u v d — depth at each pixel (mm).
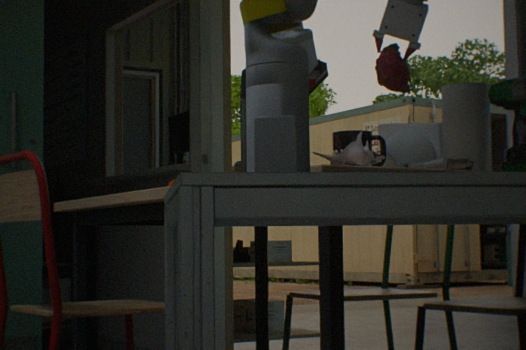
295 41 2008
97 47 5604
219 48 4309
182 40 7559
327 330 1594
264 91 1295
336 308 1596
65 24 6130
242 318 4757
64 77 6073
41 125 3786
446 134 2117
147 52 7611
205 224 1068
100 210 2553
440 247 12655
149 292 4833
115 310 2229
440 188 1112
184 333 1054
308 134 1317
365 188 1099
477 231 13031
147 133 7497
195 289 1067
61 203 2686
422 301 9651
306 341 5767
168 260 1493
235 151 16758
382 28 1989
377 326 6764
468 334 6086
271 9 1301
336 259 1604
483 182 1118
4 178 2299
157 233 4770
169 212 1387
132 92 7456
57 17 6279
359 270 13462
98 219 2564
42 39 3816
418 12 1963
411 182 1106
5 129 3707
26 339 3685
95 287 5506
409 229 12512
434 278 12532
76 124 5845
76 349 2670
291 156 1280
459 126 2091
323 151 14349
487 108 2107
